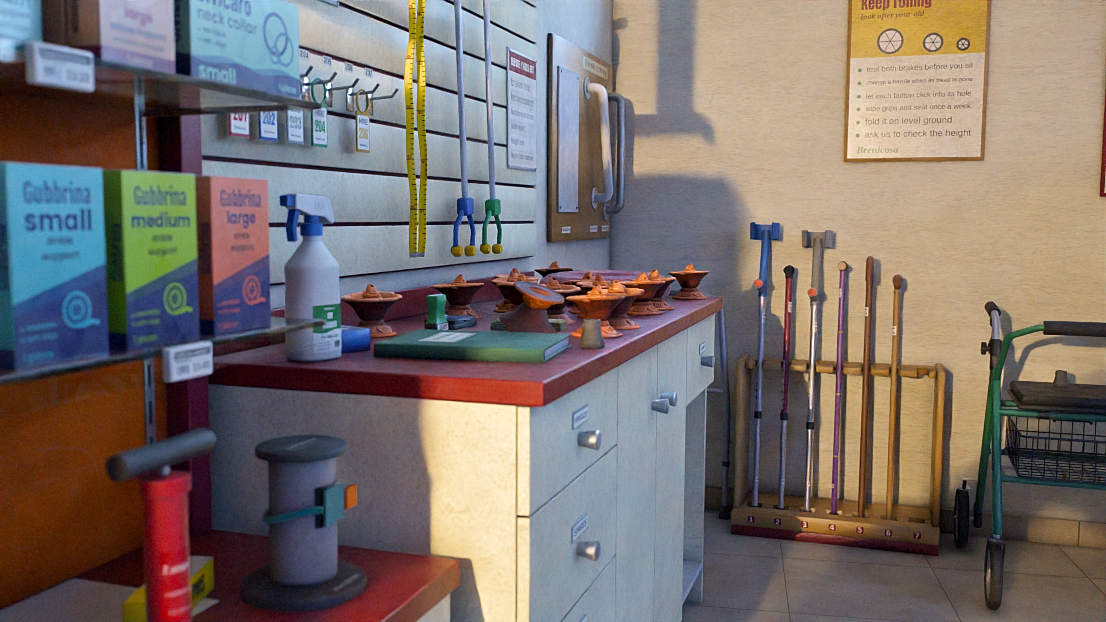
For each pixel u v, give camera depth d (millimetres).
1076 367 3261
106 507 1308
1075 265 3236
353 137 1876
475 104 2420
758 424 3454
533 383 1311
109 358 950
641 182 3669
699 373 2531
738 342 3607
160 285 1039
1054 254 3253
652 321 2075
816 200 3477
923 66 3317
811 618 2692
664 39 3596
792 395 3562
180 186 1063
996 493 2742
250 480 1467
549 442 1401
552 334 1663
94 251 951
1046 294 3271
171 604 914
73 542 1256
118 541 1331
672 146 3621
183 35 1073
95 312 955
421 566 1304
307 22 1716
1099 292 3220
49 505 1218
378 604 1176
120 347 1001
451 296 2093
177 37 1076
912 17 3315
